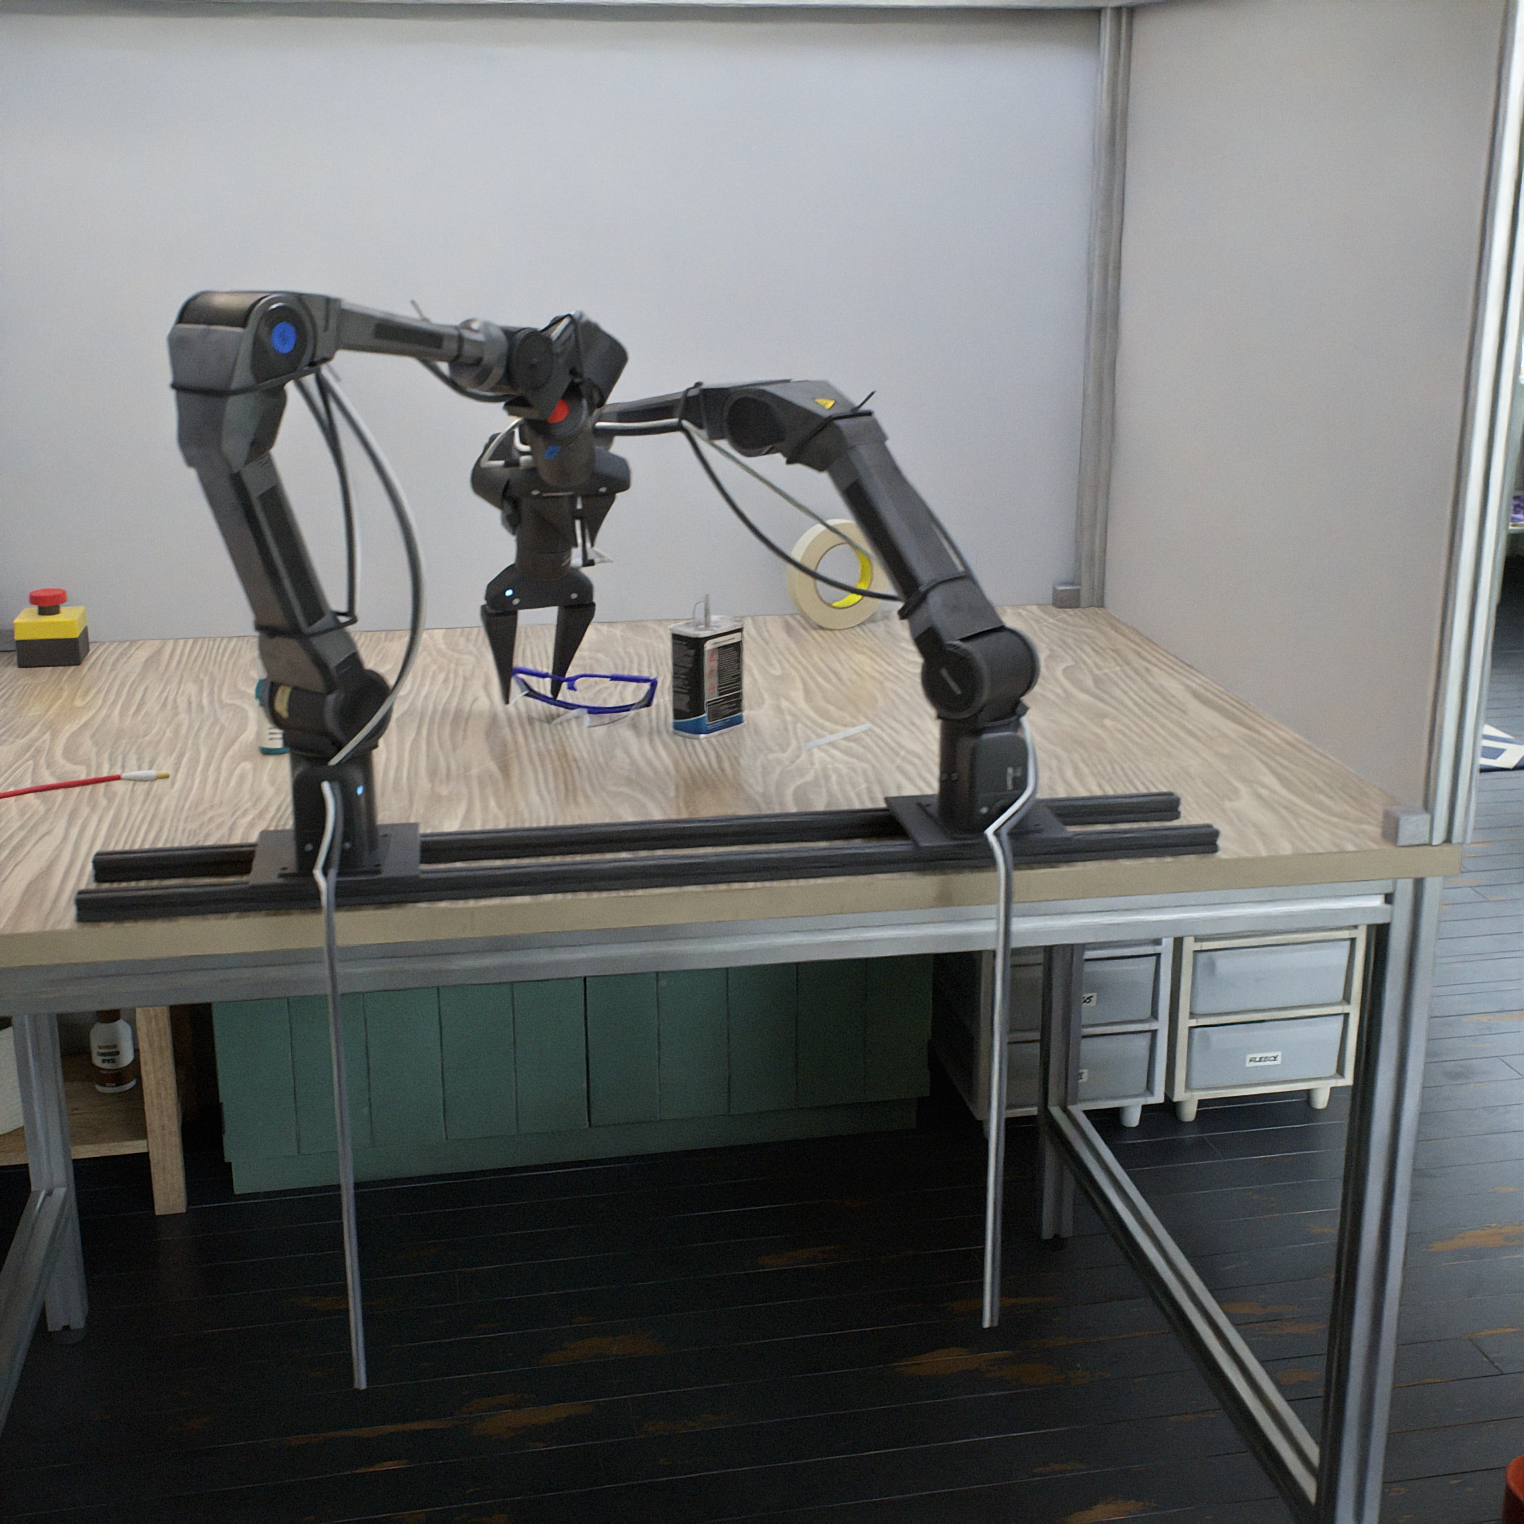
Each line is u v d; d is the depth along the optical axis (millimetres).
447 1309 2621
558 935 1560
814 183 2340
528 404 1640
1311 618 1923
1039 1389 2448
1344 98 1804
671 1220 2836
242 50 2199
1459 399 1571
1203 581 2188
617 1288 2668
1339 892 1663
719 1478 2286
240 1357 2520
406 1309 2623
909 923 1607
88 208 2219
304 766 1504
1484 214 1525
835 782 1824
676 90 2285
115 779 1828
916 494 1726
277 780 1835
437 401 2341
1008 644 1605
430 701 2098
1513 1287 2667
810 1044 2958
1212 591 2164
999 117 2353
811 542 2361
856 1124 3079
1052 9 2328
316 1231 2812
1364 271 1782
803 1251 2755
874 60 2312
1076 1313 2608
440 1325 2585
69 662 2245
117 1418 2400
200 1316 2609
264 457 1414
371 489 2358
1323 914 1667
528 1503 2246
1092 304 2413
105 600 2344
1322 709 1909
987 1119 3051
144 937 1496
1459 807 1647
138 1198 2903
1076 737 1962
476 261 2303
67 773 1858
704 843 1654
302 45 2208
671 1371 2486
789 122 2316
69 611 2269
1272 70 1951
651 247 2331
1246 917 1656
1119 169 2364
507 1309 2620
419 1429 2376
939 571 1609
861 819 1671
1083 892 1613
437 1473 2297
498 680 2181
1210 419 2146
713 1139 3039
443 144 2261
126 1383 2468
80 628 2256
